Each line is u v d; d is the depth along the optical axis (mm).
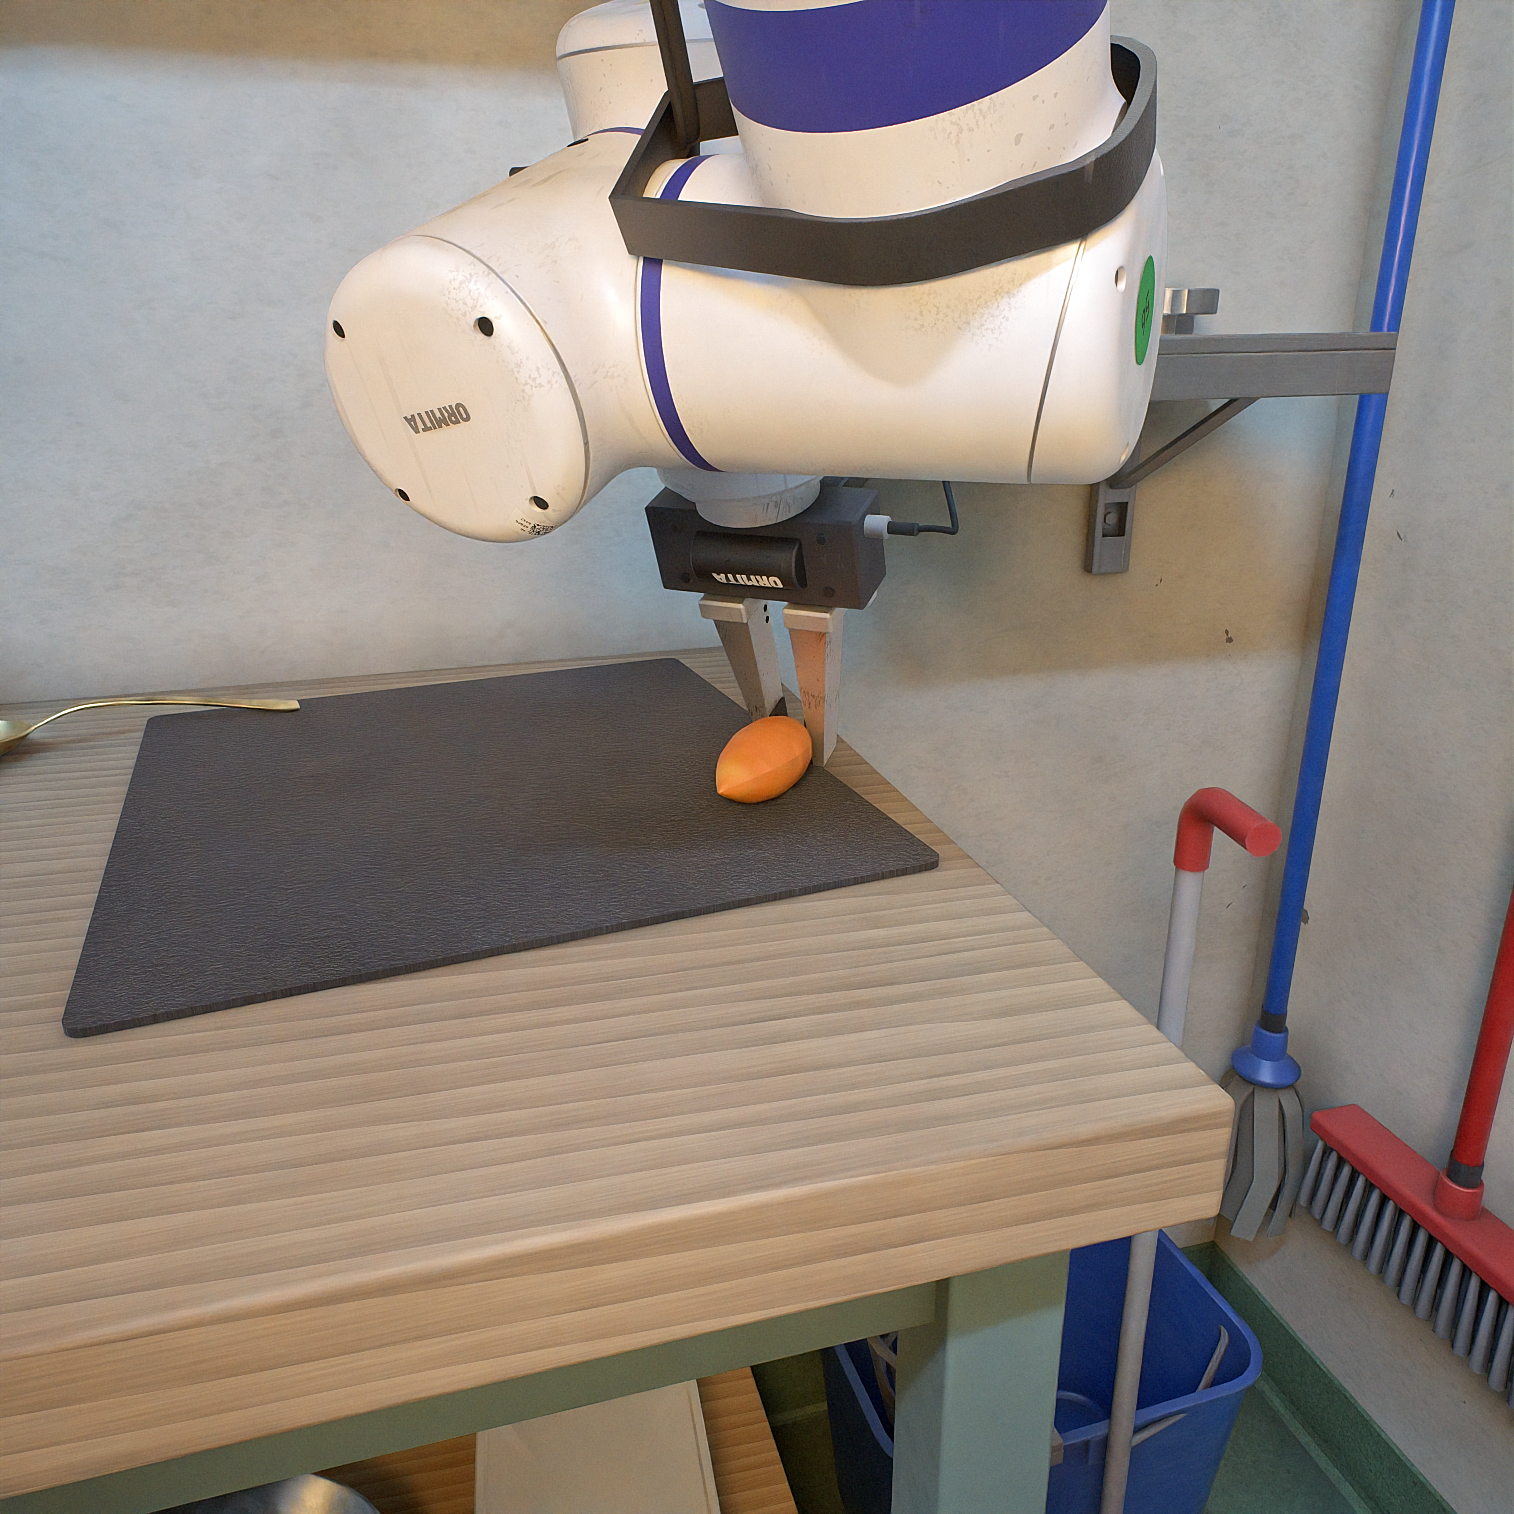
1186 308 861
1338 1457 1211
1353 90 972
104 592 842
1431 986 1032
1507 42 874
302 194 795
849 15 255
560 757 704
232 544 854
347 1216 343
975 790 1095
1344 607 1005
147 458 821
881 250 296
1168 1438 1016
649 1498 859
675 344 353
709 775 672
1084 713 1099
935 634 1031
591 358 354
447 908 518
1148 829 1164
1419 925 1037
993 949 486
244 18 755
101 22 737
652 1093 396
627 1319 350
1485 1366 926
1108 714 1107
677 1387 948
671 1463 885
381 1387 333
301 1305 317
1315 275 1017
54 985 469
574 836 592
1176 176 955
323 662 898
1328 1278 1201
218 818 620
